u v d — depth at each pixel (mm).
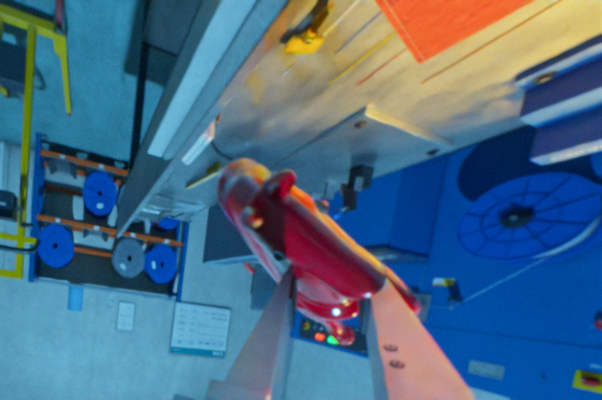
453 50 321
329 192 650
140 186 673
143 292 2890
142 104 1064
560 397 1163
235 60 244
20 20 1135
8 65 1135
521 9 272
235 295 3151
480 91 370
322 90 405
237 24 235
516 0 262
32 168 2501
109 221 2719
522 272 1290
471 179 1489
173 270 2647
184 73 302
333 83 391
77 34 1254
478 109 399
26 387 2729
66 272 2683
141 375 3001
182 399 99
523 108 346
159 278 2622
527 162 1302
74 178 2535
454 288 1523
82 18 1174
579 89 307
